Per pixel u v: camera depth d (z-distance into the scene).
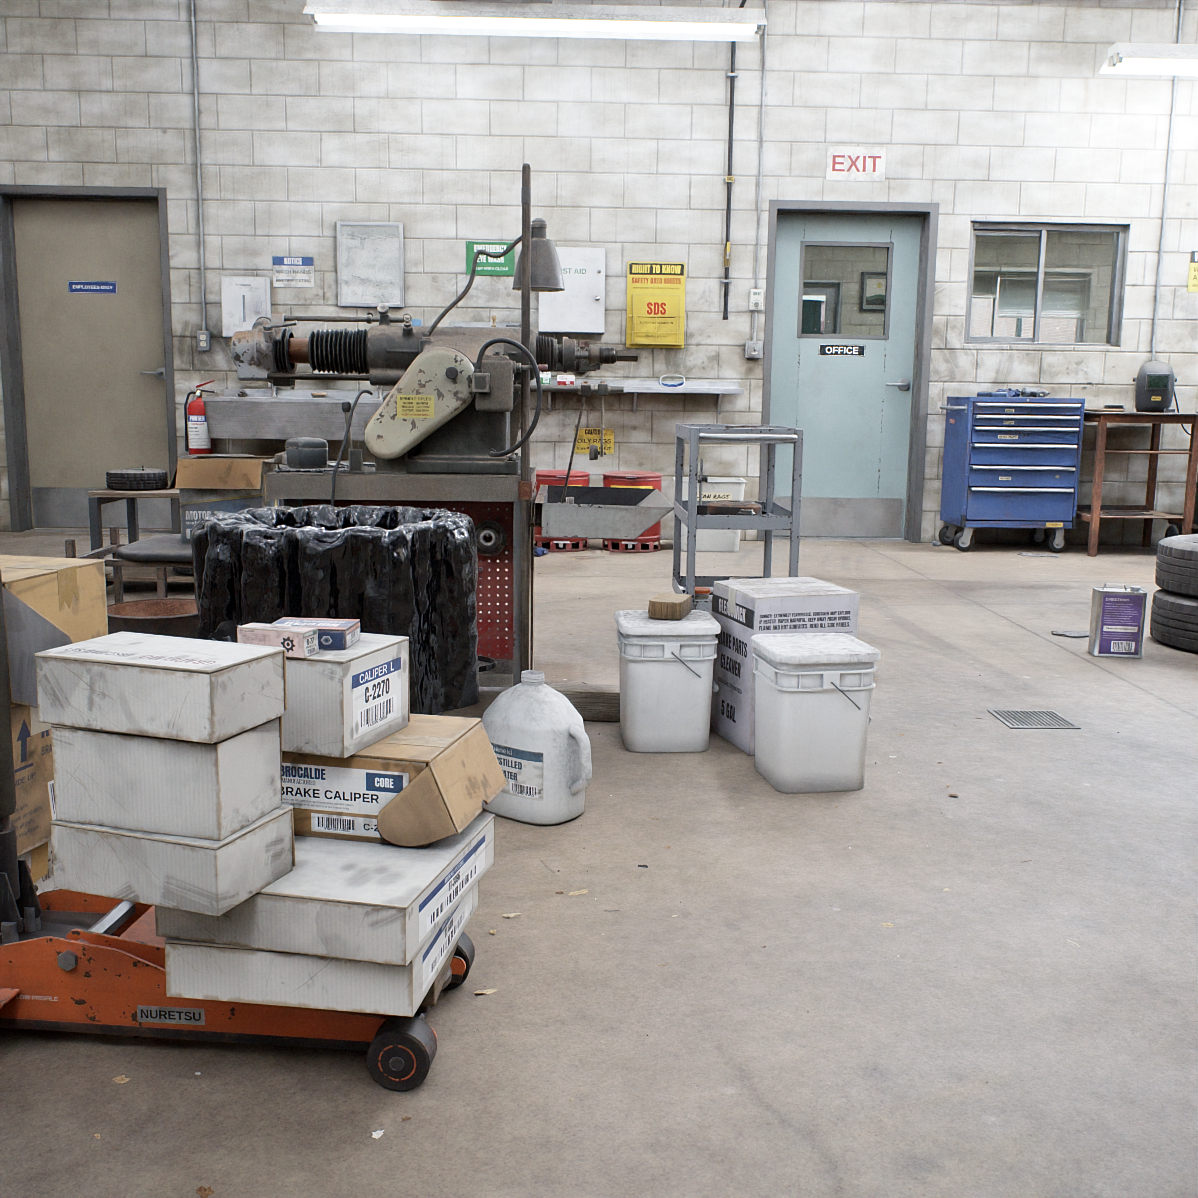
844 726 2.874
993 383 7.800
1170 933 2.153
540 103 7.449
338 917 1.545
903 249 7.796
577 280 7.475
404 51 7.381
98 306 7.719
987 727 3.490
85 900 1.914
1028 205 7.625
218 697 1.457
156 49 7.341
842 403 7.943
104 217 7.634
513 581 3.441
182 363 7.640
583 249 7.447
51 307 7.713
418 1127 1.552
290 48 7.360
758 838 2.586
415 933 1.561
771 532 5.007
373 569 2.466
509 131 7.470
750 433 4.352
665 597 3.303
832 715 2.862
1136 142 7.581
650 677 3.155
